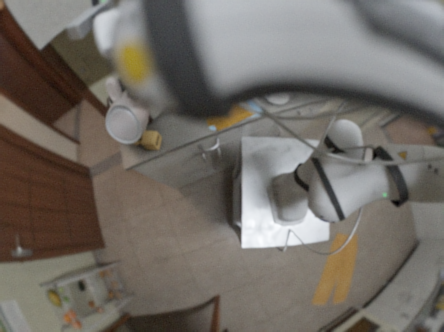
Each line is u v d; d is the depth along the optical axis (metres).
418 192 0.148
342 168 0.271
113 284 1.088
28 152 0.686
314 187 0.307
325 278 1.256
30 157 0.682
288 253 1.350
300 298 1.219
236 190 1.355
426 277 0.593
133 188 1.504
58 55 0.368
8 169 0.443
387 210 1.419
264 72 0.053
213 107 0.073
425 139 1.731
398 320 0.489
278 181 0.587
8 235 0.330
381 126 1.694
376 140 1.664
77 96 1.712
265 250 1.363
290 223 0.604
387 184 0.198
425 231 1.096
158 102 0.076
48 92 1.262
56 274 0.685
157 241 1.378
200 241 1.386
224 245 1.378
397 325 0.446
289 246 1.368
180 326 1.141
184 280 1.286
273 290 1.257
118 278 1.154
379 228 1.367
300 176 0.433
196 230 1.411
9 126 0.526
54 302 0.464
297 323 1.134
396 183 0.177
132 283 1.253
